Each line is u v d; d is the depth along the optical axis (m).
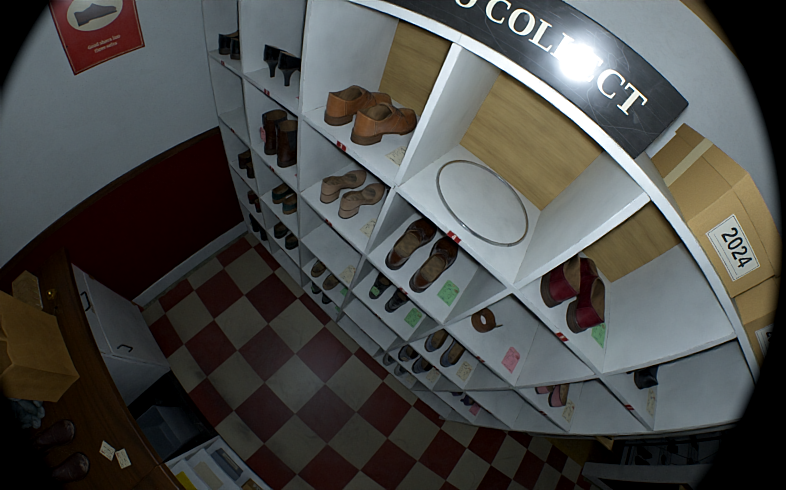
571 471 1.439
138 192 0.970
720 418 0.197
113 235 0.954
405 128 0.681
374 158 0.603
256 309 1.705
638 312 0.441
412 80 0.722
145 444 0.493
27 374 0.286
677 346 0.278
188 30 0.669
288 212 1.244
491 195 0.653
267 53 0.635
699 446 0.806
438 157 0.673
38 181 0.473
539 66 0.254
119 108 0.650
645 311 0.420
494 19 0.250
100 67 0.483
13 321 0.309
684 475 0.589
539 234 0.566
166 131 0.914
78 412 0.429
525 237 0.600
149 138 0.859
